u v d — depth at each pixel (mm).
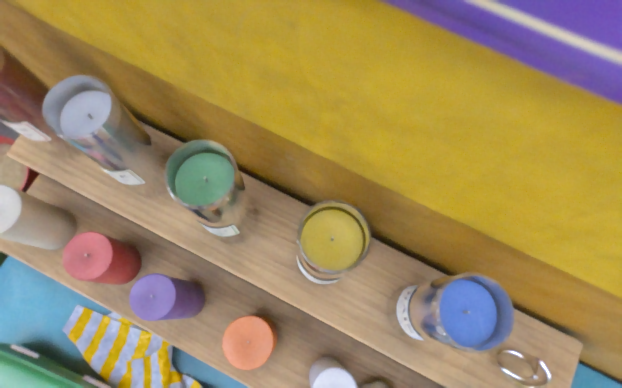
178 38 325
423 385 592
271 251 555
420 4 160
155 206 567
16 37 547
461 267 522
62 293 681
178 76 396
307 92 303
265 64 295
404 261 555
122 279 590
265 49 277
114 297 614
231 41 290
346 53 239
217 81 363
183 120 523
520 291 495
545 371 523
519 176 270
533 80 192
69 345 662
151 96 496
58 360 656
